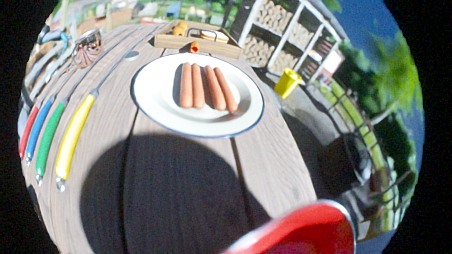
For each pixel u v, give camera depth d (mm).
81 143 100
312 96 2895
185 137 168
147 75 196
